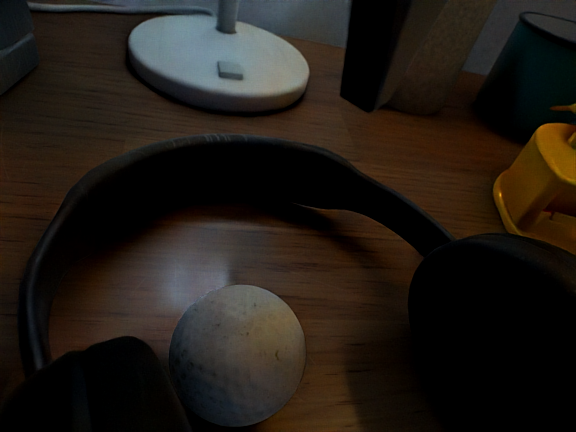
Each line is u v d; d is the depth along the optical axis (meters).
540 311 0.112
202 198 0.206
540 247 0.125
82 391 0.067
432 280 0.146
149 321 0.152
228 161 0.195
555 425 0.114
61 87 0.248
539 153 0.235
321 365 0.155
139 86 0.269
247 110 0.272
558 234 0.238
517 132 0.355
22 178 0.188
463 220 0.245
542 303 0.112
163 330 0.151
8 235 0.164
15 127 0.212
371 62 0.075
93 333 0.144
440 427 0.148
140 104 0.254
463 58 0.313
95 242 0.155
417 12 0.068
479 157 0.309
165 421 0.064
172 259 0.175
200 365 0.109
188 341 0.113
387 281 0.195
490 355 0.129
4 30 0.218
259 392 0.109
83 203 0.142
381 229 0.221
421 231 0.179
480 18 0.289
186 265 0.174
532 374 0.117
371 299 0.184
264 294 0.125
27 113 0.223
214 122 0.259
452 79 0.325
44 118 0.223
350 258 0.200
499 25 0.438
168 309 0.157
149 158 0.168
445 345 0.145
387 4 0.066
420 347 0.159
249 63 0.287
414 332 0.161
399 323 0.178
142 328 0.149
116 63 0.285
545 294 0.111
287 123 0.280
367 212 0.201
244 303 0.118
